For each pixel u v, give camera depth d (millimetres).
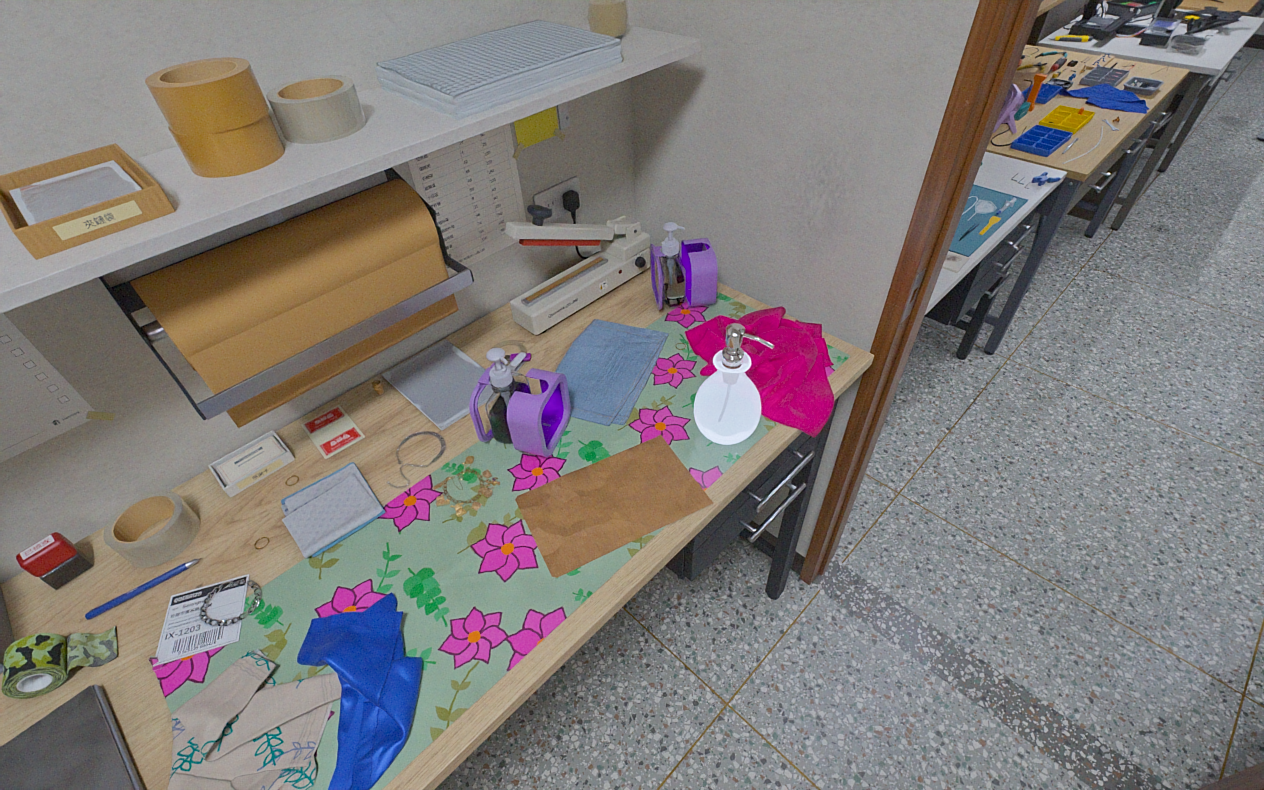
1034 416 2179
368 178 957
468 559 840
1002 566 1767
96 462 872
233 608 803
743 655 1618
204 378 755
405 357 1173
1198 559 1755
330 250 799
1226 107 4086
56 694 735
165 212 624
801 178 1083
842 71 935
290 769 654
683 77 1150
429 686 721
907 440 2126
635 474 933
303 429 1039
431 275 920
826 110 985
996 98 850
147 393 877
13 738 682
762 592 1744
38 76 652
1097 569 1747
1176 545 1790
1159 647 1583
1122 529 1836
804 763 1431
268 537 884
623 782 1420
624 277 1294
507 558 840
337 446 1004
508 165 1131
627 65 917
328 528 879
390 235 844
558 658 739
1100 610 1661
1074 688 1521
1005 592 1710
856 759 1432
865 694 1534
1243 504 1879
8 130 655
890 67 883
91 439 854
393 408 1066
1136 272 2780
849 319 1169
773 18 968
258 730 680
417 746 674
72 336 782
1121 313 2573
